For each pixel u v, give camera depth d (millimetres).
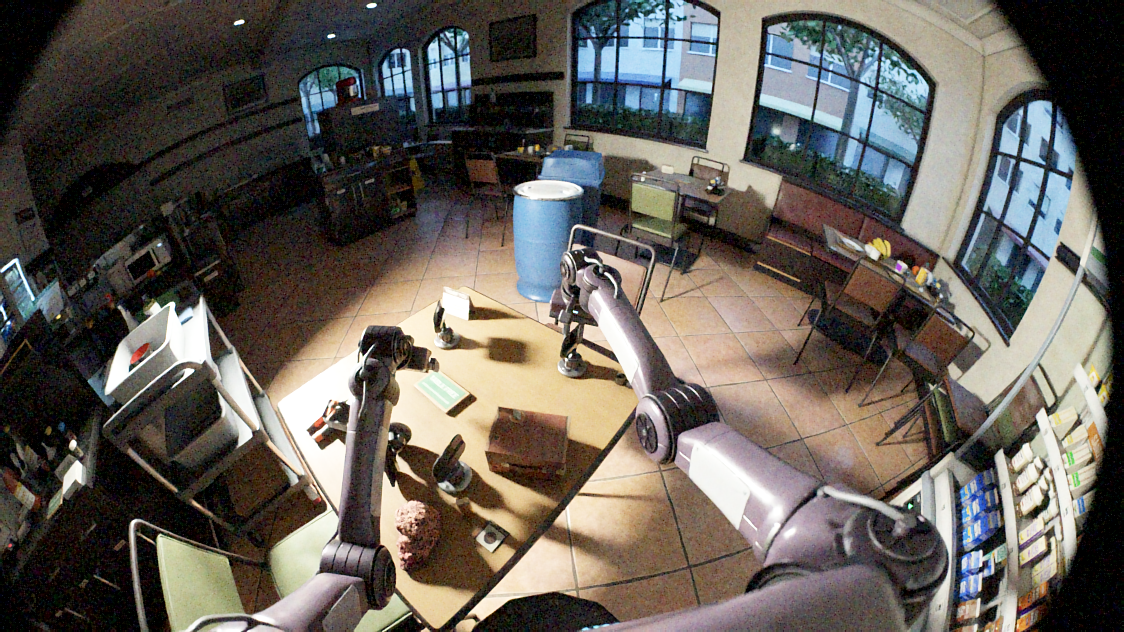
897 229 1767
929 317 998
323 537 720
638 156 3347
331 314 2299
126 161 2215
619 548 1126
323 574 278
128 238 1650
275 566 631
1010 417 428
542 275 2182
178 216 1952
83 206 1736
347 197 2975
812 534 157
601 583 1027
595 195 2469
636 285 1134
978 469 539
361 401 443
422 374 845
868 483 1139
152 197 2985
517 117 3979
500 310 1049
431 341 942
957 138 865
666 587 991
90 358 1480
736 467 259
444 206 4049
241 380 1079
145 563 499
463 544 530
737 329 2104
